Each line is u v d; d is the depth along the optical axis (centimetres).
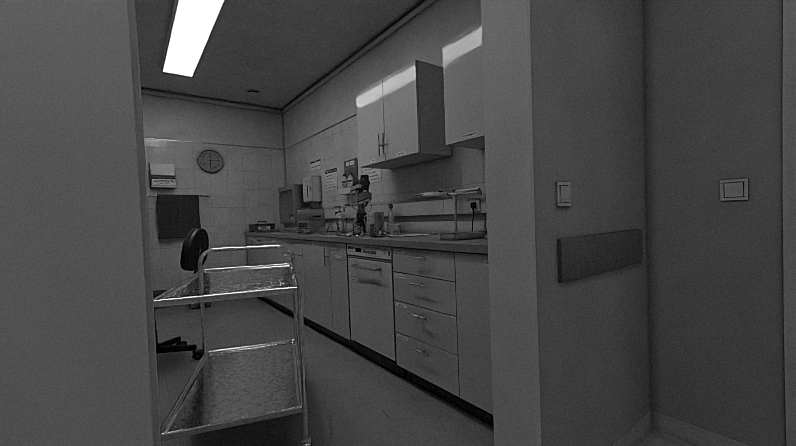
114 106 43.6
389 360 247.3
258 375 191.0
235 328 359.4
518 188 115.0
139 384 45.2
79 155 41.2
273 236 408.9
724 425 150.1
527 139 111.7
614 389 148.0
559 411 123.4
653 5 162.7
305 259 342.9
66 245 40.4
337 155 409.1
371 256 248.1
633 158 159.1
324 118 431.5
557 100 122.6
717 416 151.7
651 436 167.0
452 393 190.7
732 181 143.8
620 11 150.8
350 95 380.0
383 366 253.7
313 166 462.1
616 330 149.2
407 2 283.4
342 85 392.6
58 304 39.9
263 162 525.2
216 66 387.1
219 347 306.6
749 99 139.5
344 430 180.1
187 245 259.2
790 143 130.9
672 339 162.7
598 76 139.8
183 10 277.0
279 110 537.0
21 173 37.9
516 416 119.9
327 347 296.3
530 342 114.2
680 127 156.7
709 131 149.2
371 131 290.9
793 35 129.4
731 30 142.7
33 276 38.5
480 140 212.8
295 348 224.9
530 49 111.5
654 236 166.2
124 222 44.2
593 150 137.6
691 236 155.4
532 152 112.3
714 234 149.4
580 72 131.7
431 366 203.2
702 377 154.9
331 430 180.5
